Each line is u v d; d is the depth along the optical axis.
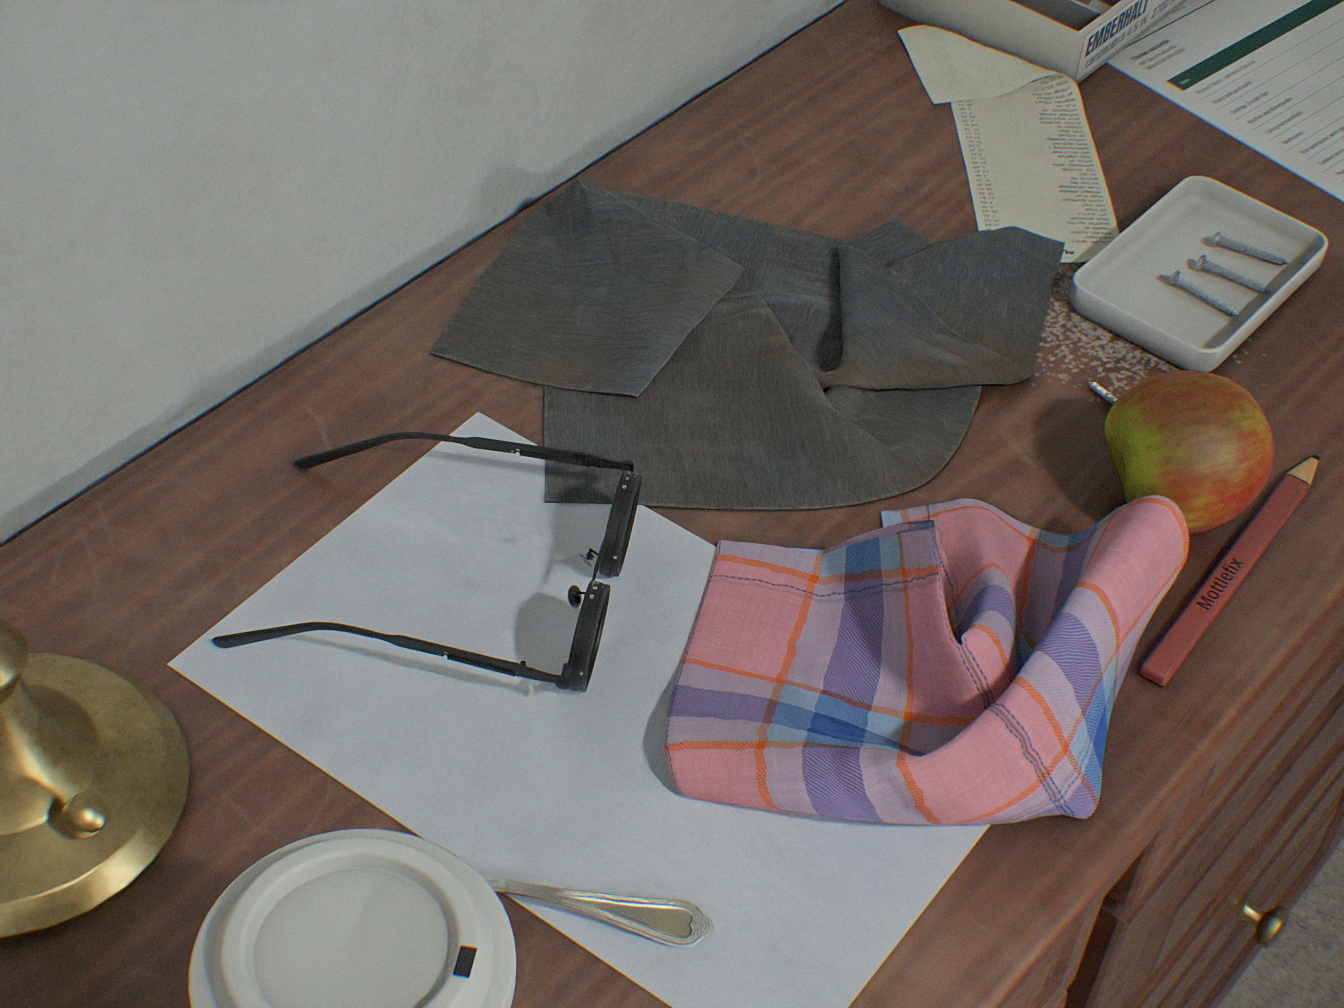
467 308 1.021
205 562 0.895
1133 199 1.120
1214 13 1.256
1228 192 1.103
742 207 1.094
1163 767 0.847
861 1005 0.761
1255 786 1.145
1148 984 1.242
